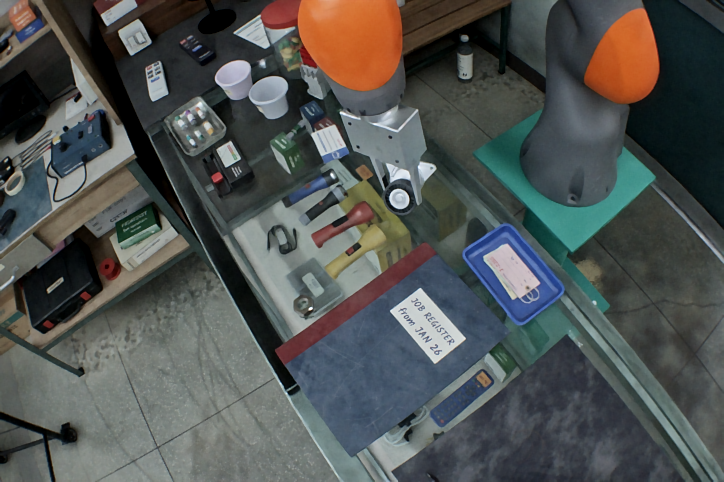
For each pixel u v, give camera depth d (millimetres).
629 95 673
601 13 580
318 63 596
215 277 1967
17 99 1333
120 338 1904
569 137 862
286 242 1471
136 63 1296
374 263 1345
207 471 1567
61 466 1644
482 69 2289
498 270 769
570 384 656
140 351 1857
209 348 1812
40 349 1595
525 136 1089
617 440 593
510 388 675
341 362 729
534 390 665
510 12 1989
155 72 1203
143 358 1839
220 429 1642
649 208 1739
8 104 1329
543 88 2125
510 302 743
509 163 1059
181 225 1591
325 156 963
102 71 1512
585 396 640
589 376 654
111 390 1789
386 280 783
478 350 697
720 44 1096
